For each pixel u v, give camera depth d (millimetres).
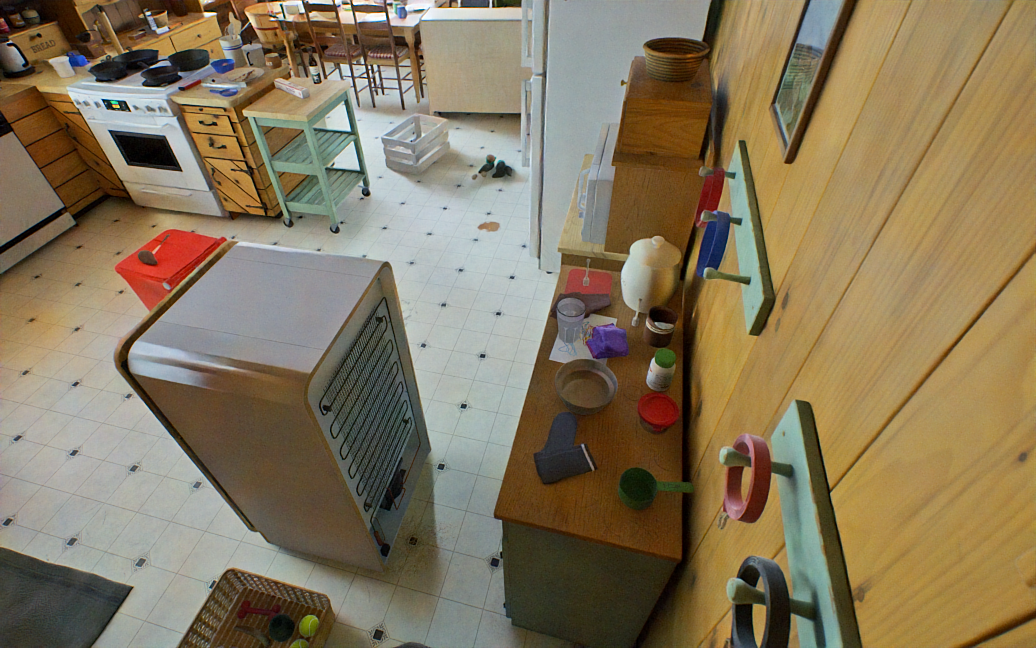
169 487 2236
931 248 450
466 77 4673
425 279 3215
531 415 1420
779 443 678
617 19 2169
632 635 1570
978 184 403
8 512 2174
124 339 1334
